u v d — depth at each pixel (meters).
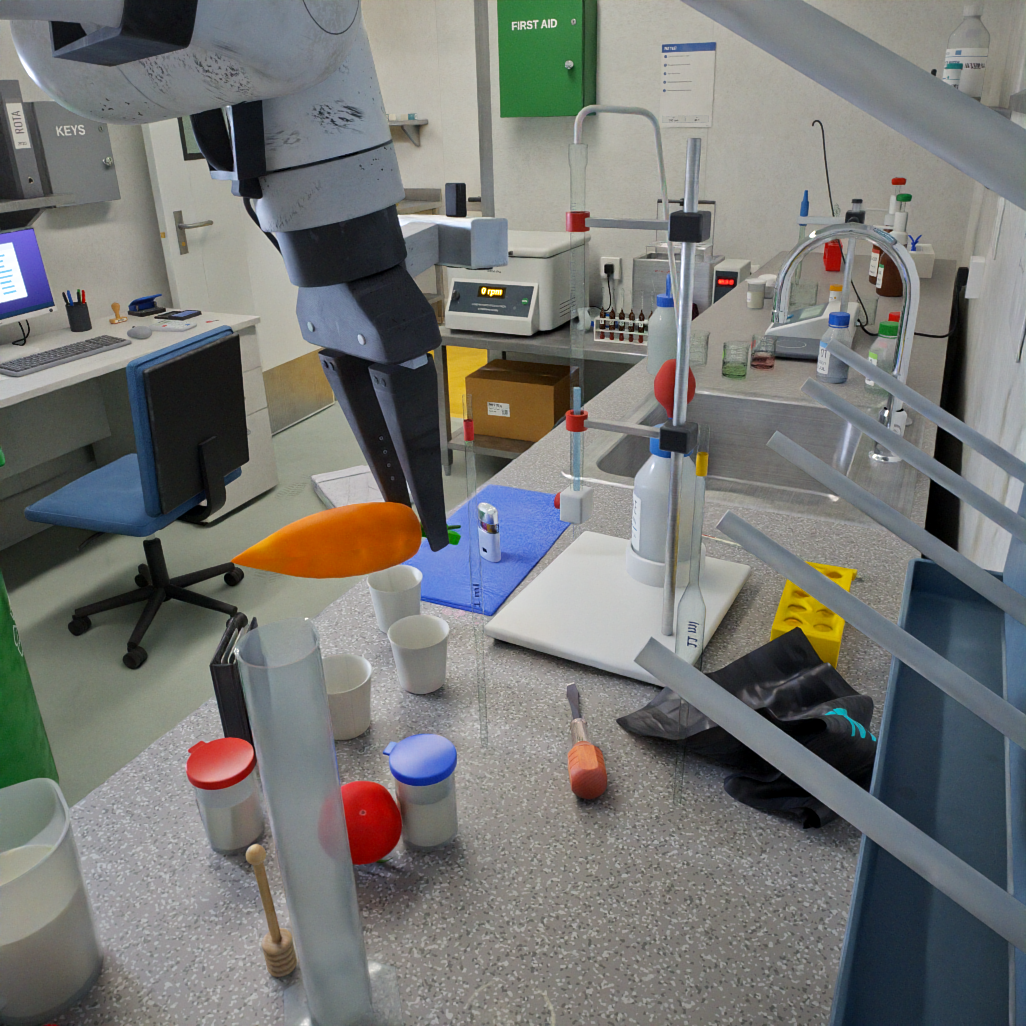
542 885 0.643
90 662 2.516
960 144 0.124
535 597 0.980
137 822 0.709
